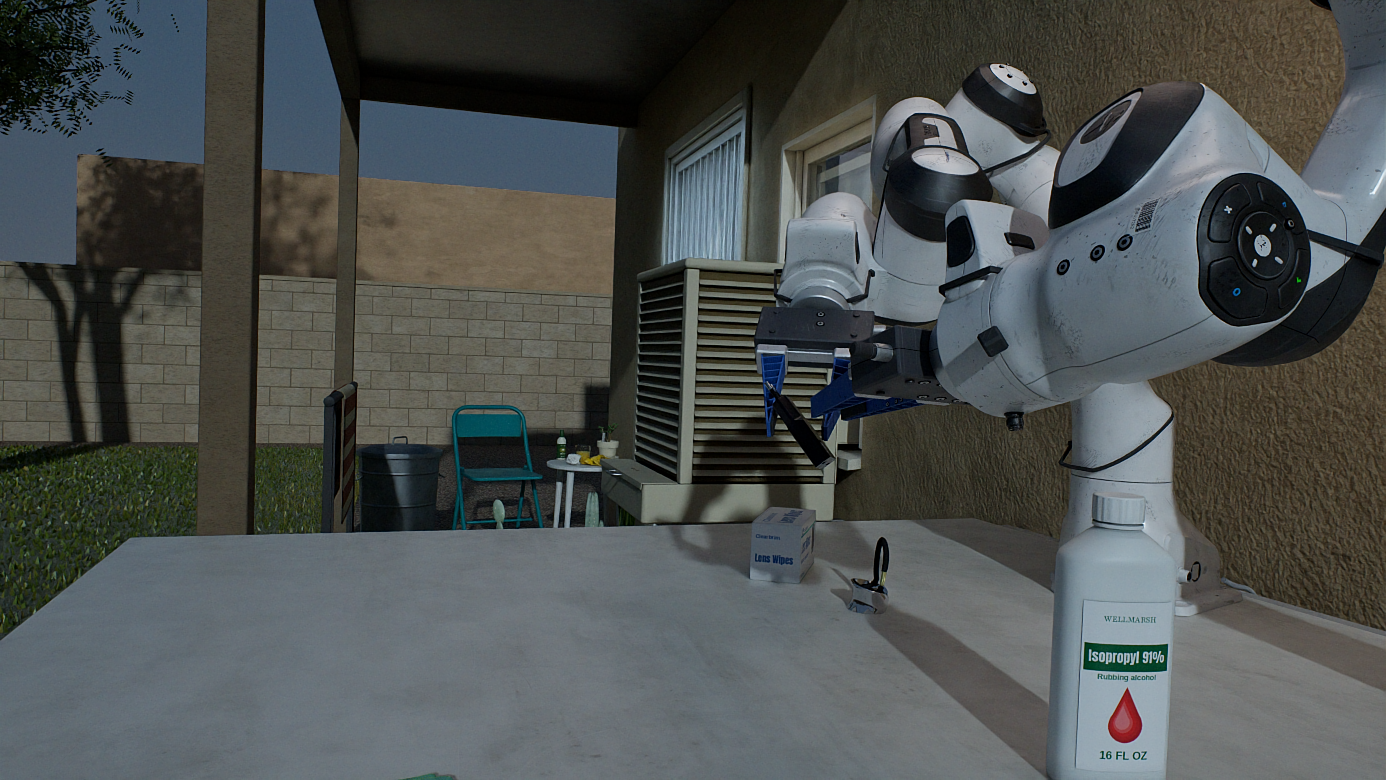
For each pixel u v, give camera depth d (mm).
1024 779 614
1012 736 685
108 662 772
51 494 6416
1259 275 429
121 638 834
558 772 600
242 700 701
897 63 2497
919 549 1369
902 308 967
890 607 1037
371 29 4294
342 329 5002
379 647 835
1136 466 1069
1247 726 722
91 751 606
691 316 2545
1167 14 1597
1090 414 1093
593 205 13520
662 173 4860
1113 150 491
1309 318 513
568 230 13434
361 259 12673
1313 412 1320
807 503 2662
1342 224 518
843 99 2809
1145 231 444
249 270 1843
